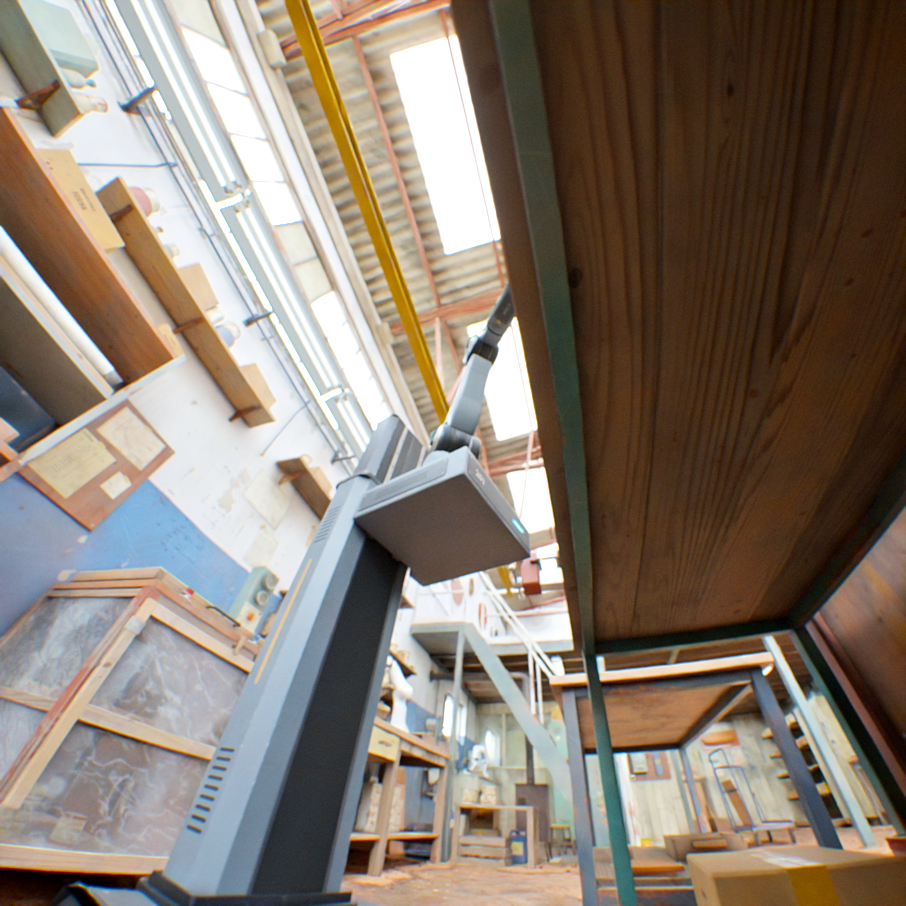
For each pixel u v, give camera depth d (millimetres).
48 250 1168
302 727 446
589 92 271
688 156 295
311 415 3191
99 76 1496
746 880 327
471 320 5471
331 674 525
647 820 4493
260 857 330
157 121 1812
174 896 271
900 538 603
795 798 5521
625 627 940
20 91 1149
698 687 1064
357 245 4582
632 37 243
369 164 4027
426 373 2351
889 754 611
